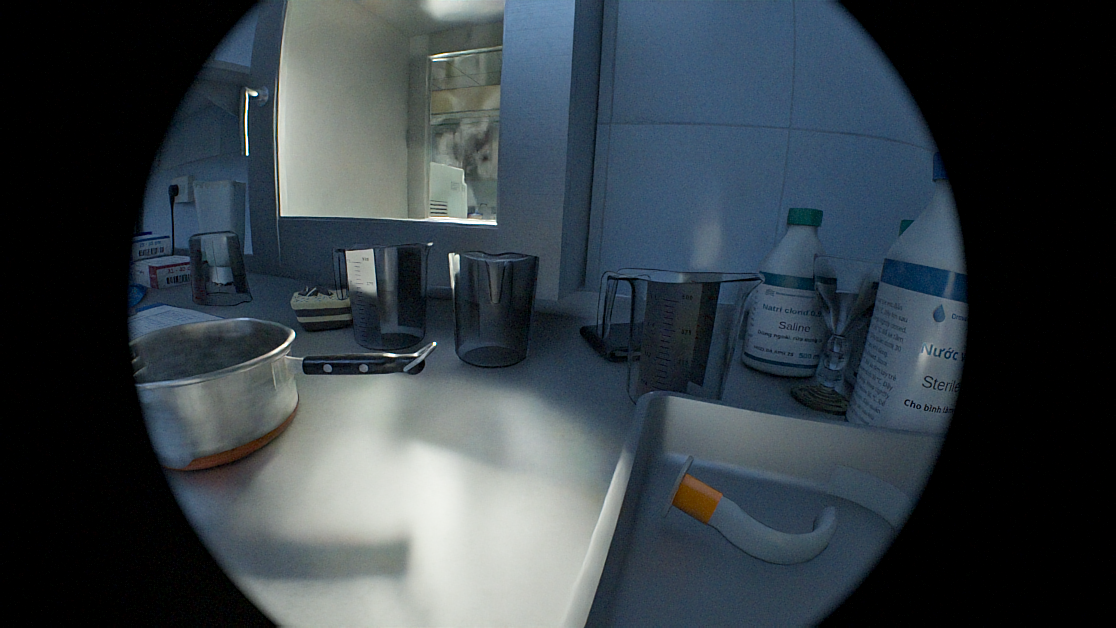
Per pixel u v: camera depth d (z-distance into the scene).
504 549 0.166
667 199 0.527
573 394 0.328
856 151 0.434
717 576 0.151
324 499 0.185
